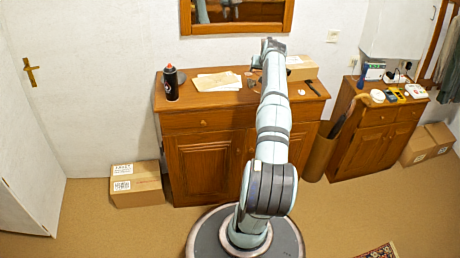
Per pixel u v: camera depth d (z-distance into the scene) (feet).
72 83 4.670
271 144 1.946
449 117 7.466
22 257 4.458
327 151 5.774
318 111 4.635
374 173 6.696
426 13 4.210
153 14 4.222
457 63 4.604
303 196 6.267
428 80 6.033
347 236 5.335
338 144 6.029
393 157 6.263
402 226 5.308
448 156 6.960
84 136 5.554
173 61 4.861
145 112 5.399
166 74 3.869
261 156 1.915
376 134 5.447
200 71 4.856
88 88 4.810
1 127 3.674
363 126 5.174
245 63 5.114
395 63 5.610
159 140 6.007
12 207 3.995
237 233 3.639
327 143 5.615
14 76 4.194
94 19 3.983
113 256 4.962
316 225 5.635
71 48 4.219
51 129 5.275
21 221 4.358
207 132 4.558
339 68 5.493
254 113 4.434
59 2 3.633
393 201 5.925
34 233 4.728
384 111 4.989
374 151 5.886
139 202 5.849
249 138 4.798
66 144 5.623
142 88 5.025
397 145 5.917
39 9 3.603
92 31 4.111
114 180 5.748
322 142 5.658
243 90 4.441
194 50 4.784
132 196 5.653
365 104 4.831
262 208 1.740
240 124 4.546
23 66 4.188
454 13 4.663
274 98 2.215
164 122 4.277
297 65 4.597
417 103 5.052
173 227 5.635
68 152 5.793
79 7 3.785
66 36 4.053
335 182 6.521
